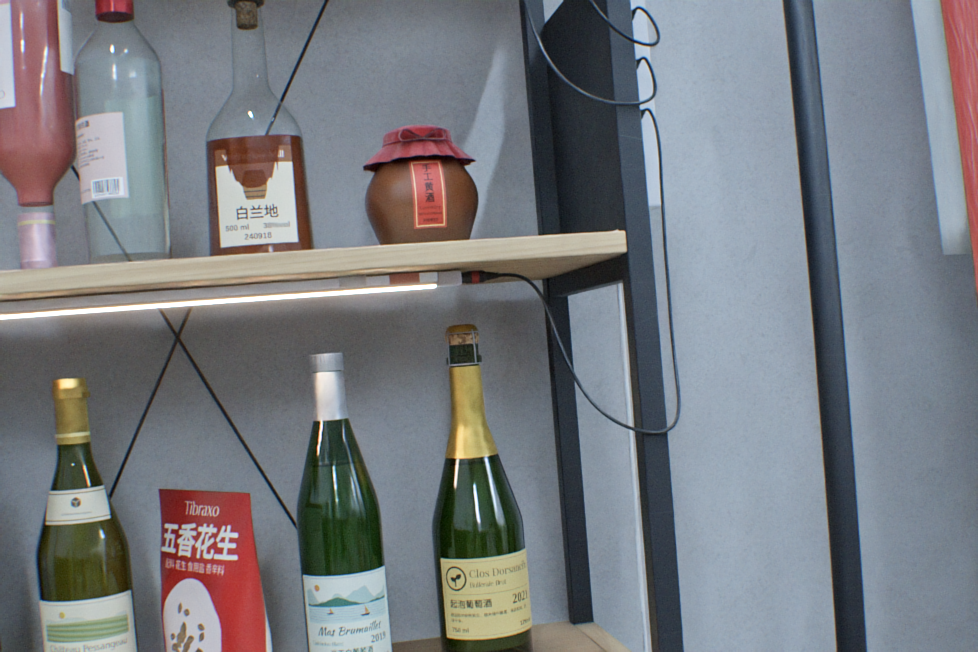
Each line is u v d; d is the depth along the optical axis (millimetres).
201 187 1182
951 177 1064
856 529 1000
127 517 1158
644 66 1039
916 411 1335
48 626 972
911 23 1350
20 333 1143
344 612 1012
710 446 1283
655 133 976
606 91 947
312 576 1020
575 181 1131
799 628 1298
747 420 1293
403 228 1033
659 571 923
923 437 1336
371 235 1216
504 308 1242
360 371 1209
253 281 909
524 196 1250
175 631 985
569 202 1159
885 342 1330
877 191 1334
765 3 1313
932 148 1067
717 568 1281
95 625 969
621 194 930
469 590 1046
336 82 1213
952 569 1339
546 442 1246
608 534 1257
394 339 1217
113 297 895
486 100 1244
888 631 1321
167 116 1178
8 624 1132
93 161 899
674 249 1282
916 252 1341
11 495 1136
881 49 1341
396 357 1217
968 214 1013
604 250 922
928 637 1331
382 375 1214
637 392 929
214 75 1188
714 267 1290
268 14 1201
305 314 1200
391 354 1216
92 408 1155
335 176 1210
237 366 1185
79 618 965
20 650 1133
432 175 1027
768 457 1297
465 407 1075
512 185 1247
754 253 1300
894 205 1338
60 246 1153
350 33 1217
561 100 1158
